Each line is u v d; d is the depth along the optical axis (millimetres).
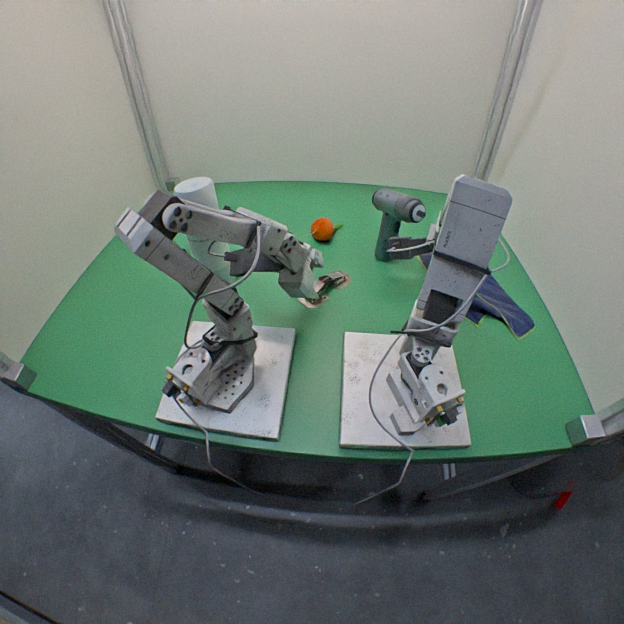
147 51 514
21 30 262
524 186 521
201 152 759
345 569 750
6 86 276
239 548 798
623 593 527
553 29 320
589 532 694
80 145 477
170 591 677
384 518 861
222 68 564
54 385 372
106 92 501
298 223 650
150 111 644
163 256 190
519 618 563
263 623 630
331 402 365
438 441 307
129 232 174
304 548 803
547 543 707
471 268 232
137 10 430
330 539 822
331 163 766
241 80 590
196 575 724
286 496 927
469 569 703
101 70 461
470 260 232
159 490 917
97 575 674
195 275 224
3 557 640
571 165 365
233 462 1009
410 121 636
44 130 376
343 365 384
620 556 608
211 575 729
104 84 485
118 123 576
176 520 848
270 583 721
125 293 511
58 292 495
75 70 395
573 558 649
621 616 484
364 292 496
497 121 553
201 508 886
